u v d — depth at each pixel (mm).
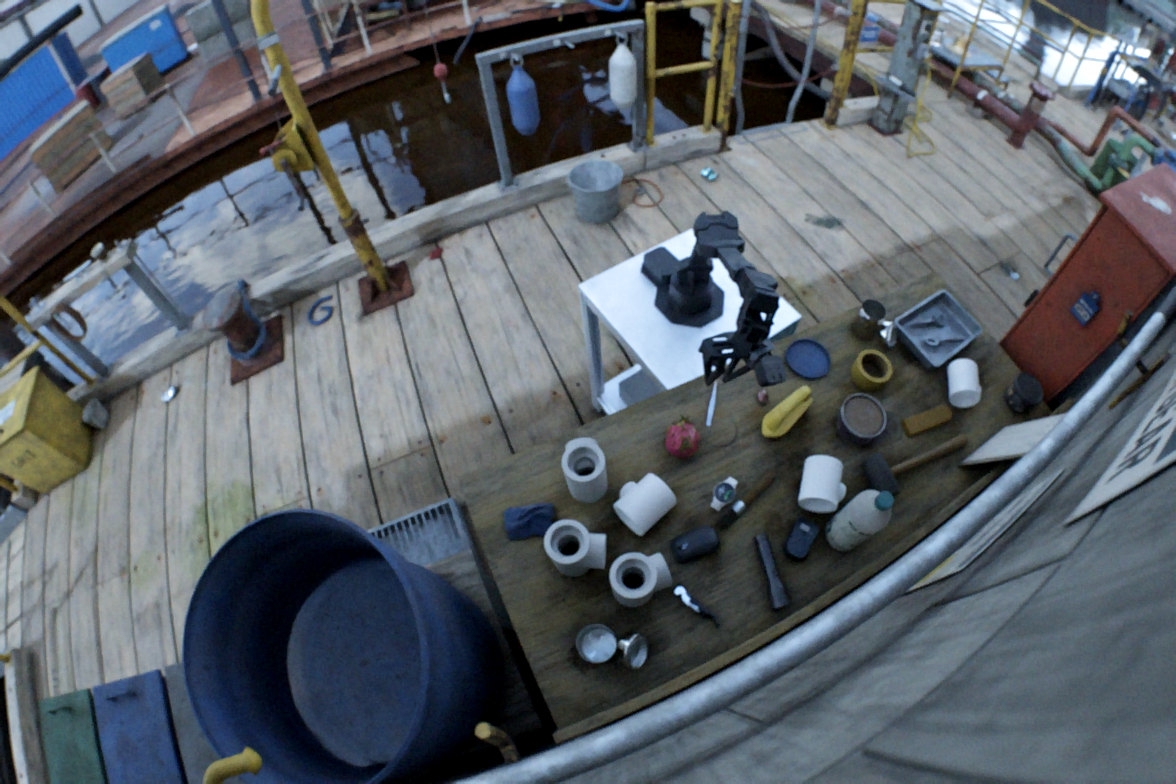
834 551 1006
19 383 1705
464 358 2363
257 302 2498
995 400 1177
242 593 901
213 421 2219
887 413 1175
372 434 2161
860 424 1102
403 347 2414
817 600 874
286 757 750
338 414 2224
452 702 834
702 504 1080
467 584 1377
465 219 2795
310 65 6599
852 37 2765
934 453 1076
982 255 2674
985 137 3503
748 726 425
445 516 1944
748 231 2764
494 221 2877
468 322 2477
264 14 1285
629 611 965
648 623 951
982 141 3458
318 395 2284
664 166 3111
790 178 3035
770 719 408
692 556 999
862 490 1074
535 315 2482
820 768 227
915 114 3624
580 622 956
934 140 3396
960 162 3241
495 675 1136
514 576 1009
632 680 890
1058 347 1123
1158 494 207
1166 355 524
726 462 1130
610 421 1196
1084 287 978
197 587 773
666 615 958
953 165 3207
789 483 1095
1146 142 2328
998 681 184
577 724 775
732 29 2463
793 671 597
